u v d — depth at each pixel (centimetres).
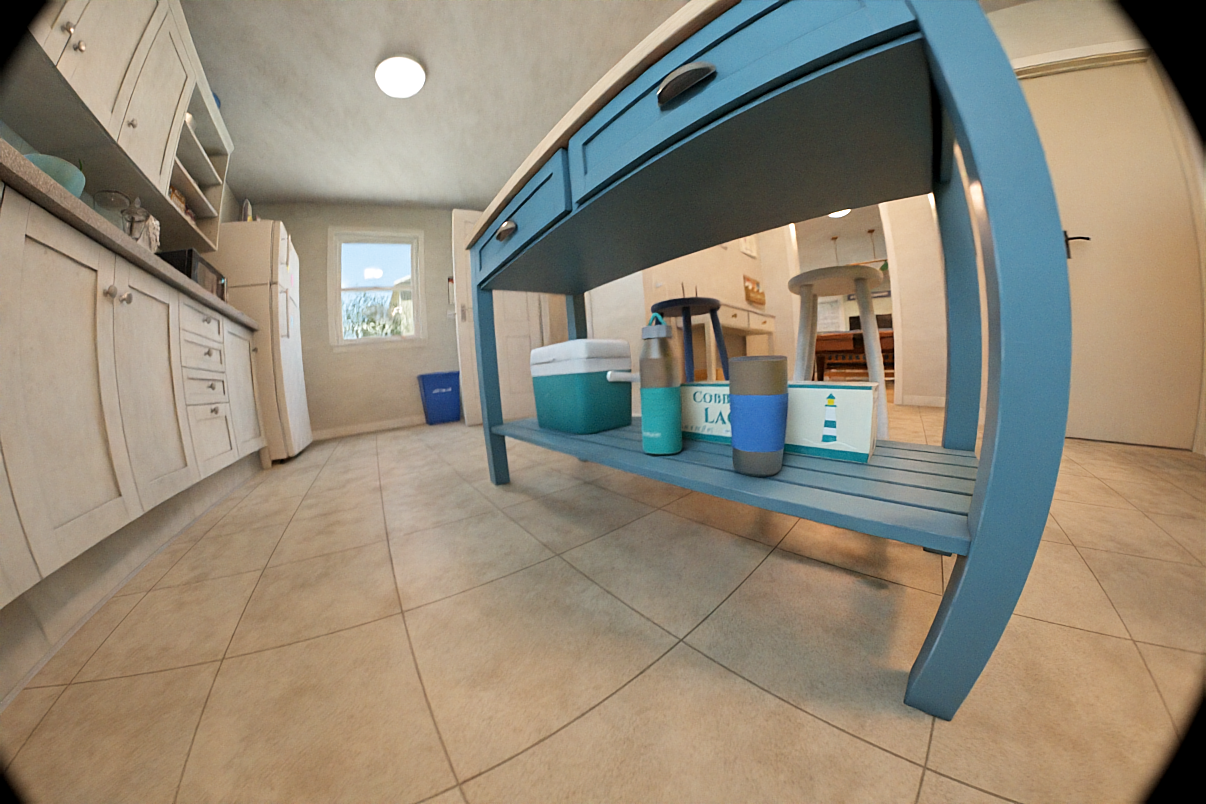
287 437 165.1
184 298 68.4
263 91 95.1
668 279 206.1
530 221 69.7
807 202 48.0
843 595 40.1
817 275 70.3
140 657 20.3
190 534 63.4
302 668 30.8
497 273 90.3
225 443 99.6
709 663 34.2
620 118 42.1
